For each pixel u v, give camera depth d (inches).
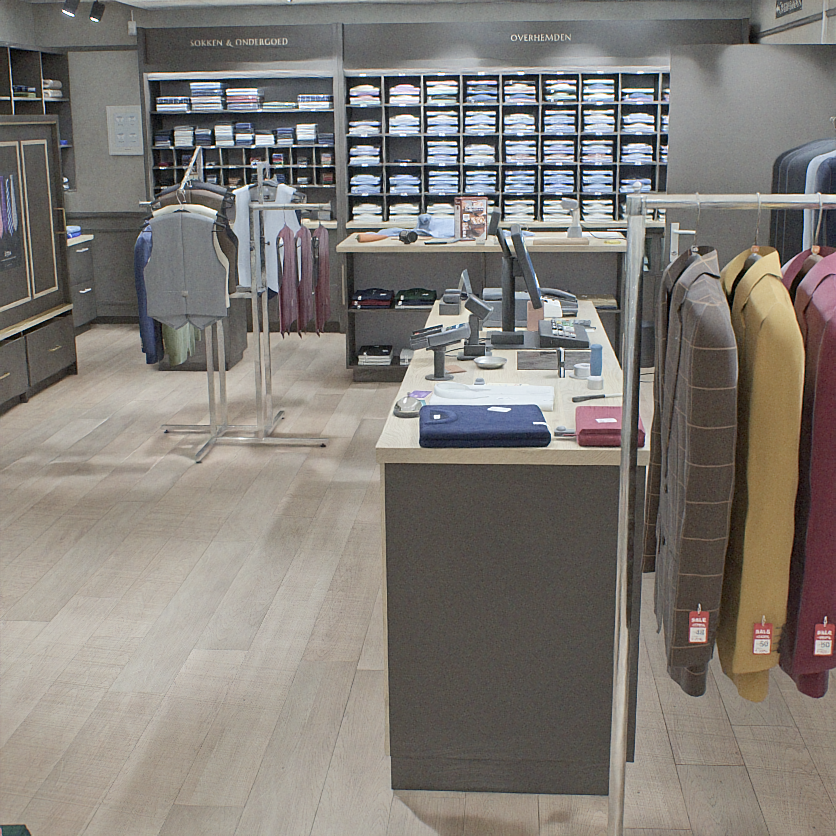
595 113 371.44
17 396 298.42
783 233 221.40
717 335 76.24
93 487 230.55
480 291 323.00
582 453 115.17
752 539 79.53
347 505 218.53
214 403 256.85
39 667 154.79
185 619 169.50
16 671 153.68
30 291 303.37
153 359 258.46
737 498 84.30
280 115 392.48
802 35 308.34
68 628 166.69
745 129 276.75
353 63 369.42
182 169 393.29
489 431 115.49
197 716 141.88
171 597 177.30
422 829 118.84
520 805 122.82
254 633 164.69
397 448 116.40
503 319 169.09
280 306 242.89
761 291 79.15
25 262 299.98
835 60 270.93
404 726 124.03
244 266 262.24
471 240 315.99
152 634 164.63
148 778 128.47
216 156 393.14
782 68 272.61
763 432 77.48
